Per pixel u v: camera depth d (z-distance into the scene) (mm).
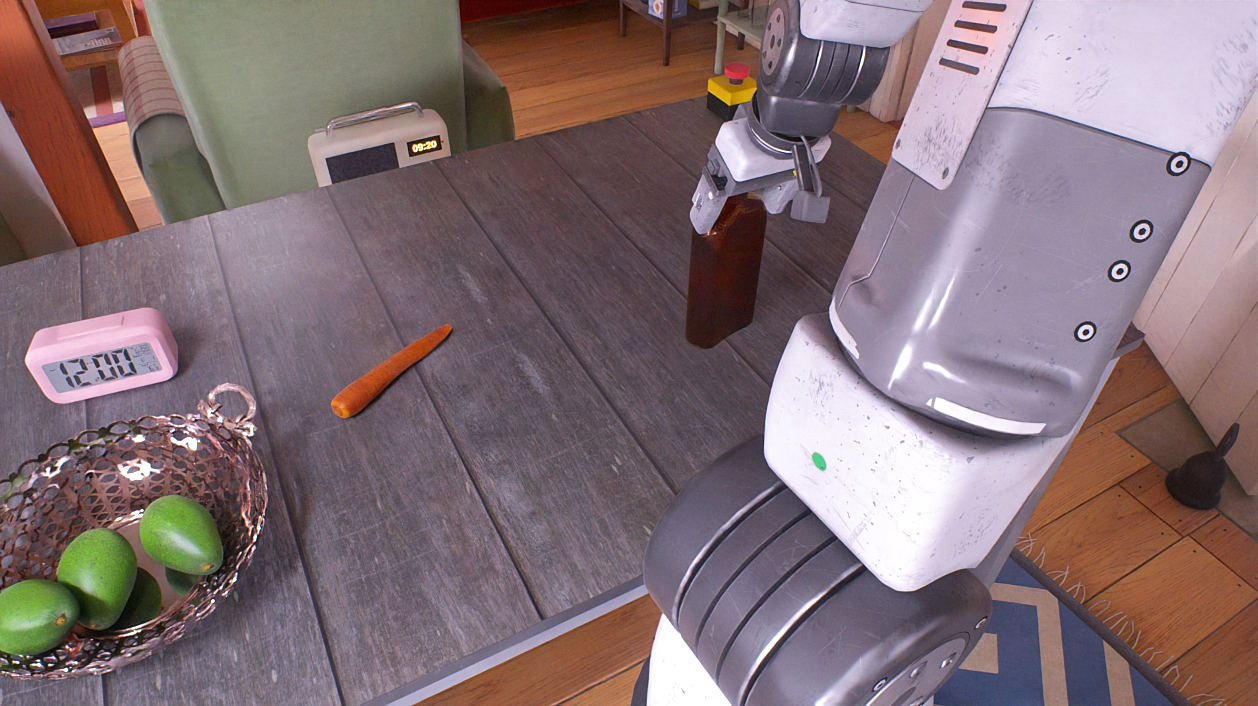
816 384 335
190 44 1452
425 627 671
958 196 274
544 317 974
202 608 666
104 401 865
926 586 351
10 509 704
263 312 979
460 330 955
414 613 681
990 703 1388
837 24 547
